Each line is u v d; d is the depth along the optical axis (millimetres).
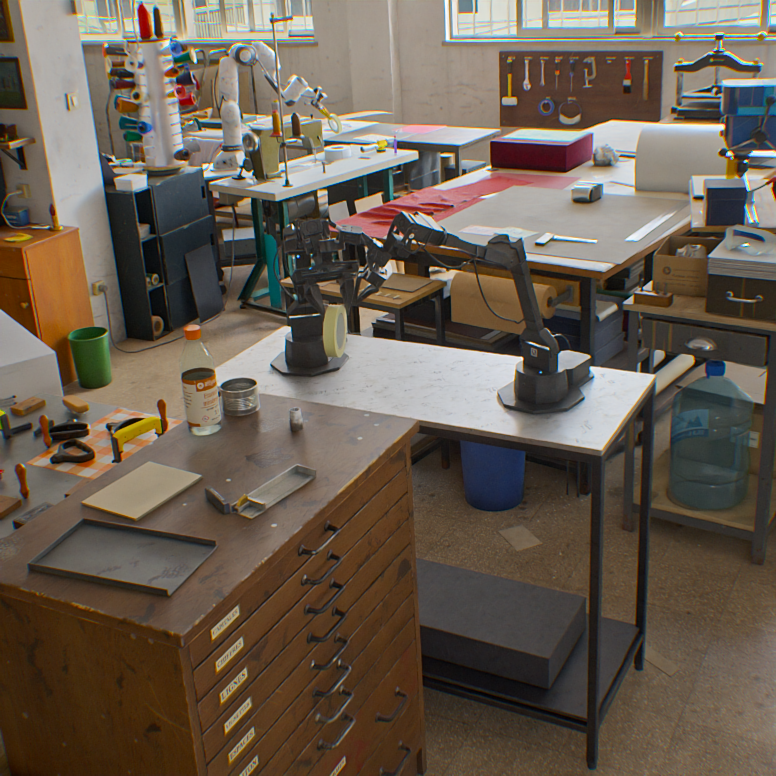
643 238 4068
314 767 2306
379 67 8401
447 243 2394
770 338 3368
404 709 2697
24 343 3325
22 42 5171
